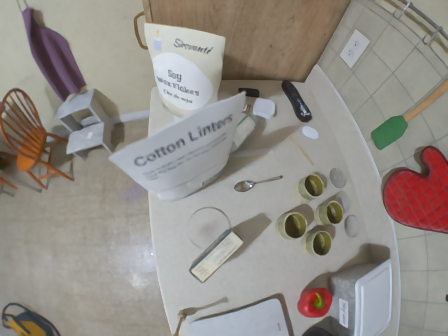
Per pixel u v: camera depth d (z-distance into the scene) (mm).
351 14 282
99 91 1076
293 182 436
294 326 292
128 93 1205
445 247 138
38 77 670
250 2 307
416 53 160
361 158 411
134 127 1479
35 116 760
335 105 478
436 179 161
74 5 406
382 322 188
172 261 335
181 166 242
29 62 521
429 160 176
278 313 292
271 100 541
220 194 405
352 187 452
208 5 305
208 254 271
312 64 531
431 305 116
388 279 233
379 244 342
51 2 295
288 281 339
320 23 360
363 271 274
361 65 336
